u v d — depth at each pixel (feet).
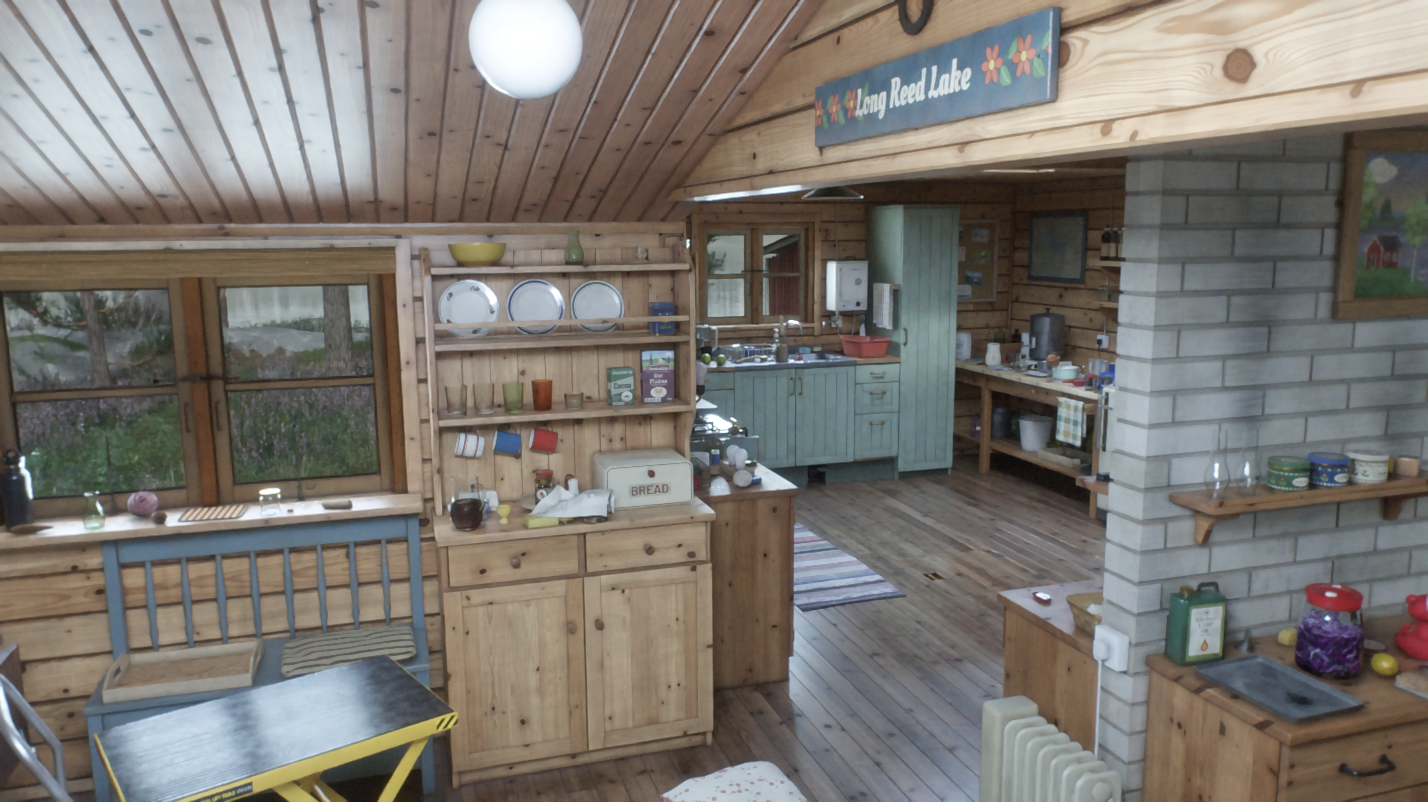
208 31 6.665
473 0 6.592
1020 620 9.389
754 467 14.263
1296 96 3.409
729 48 7.646
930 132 5.766
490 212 11.023
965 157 5.345
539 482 11.188
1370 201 7.881
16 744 6.414
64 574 10.625
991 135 5.194
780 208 24.345
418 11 6.663
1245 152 7.487
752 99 8.474
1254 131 3.596
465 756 10.854
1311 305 7.893
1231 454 7.877
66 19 6.363
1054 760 7.739
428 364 10.884
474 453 11.337
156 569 10.865
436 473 11.140
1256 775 6.981
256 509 10.910
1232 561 8.038
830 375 23.317
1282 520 8.133
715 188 9.381
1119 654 7.899
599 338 11.224
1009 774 8.365
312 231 10.808
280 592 11.340
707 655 11.548
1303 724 6.780
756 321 24.659
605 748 11.473
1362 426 8.246
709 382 22.431
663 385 11.796
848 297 24.463
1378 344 8.168
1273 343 7.838
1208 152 7.387
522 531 10.640
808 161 7.432
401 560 11.640
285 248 10.747
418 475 11.516
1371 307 7.995
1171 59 3.993
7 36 6.498
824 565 18.090
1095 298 23.446
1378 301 8.008
